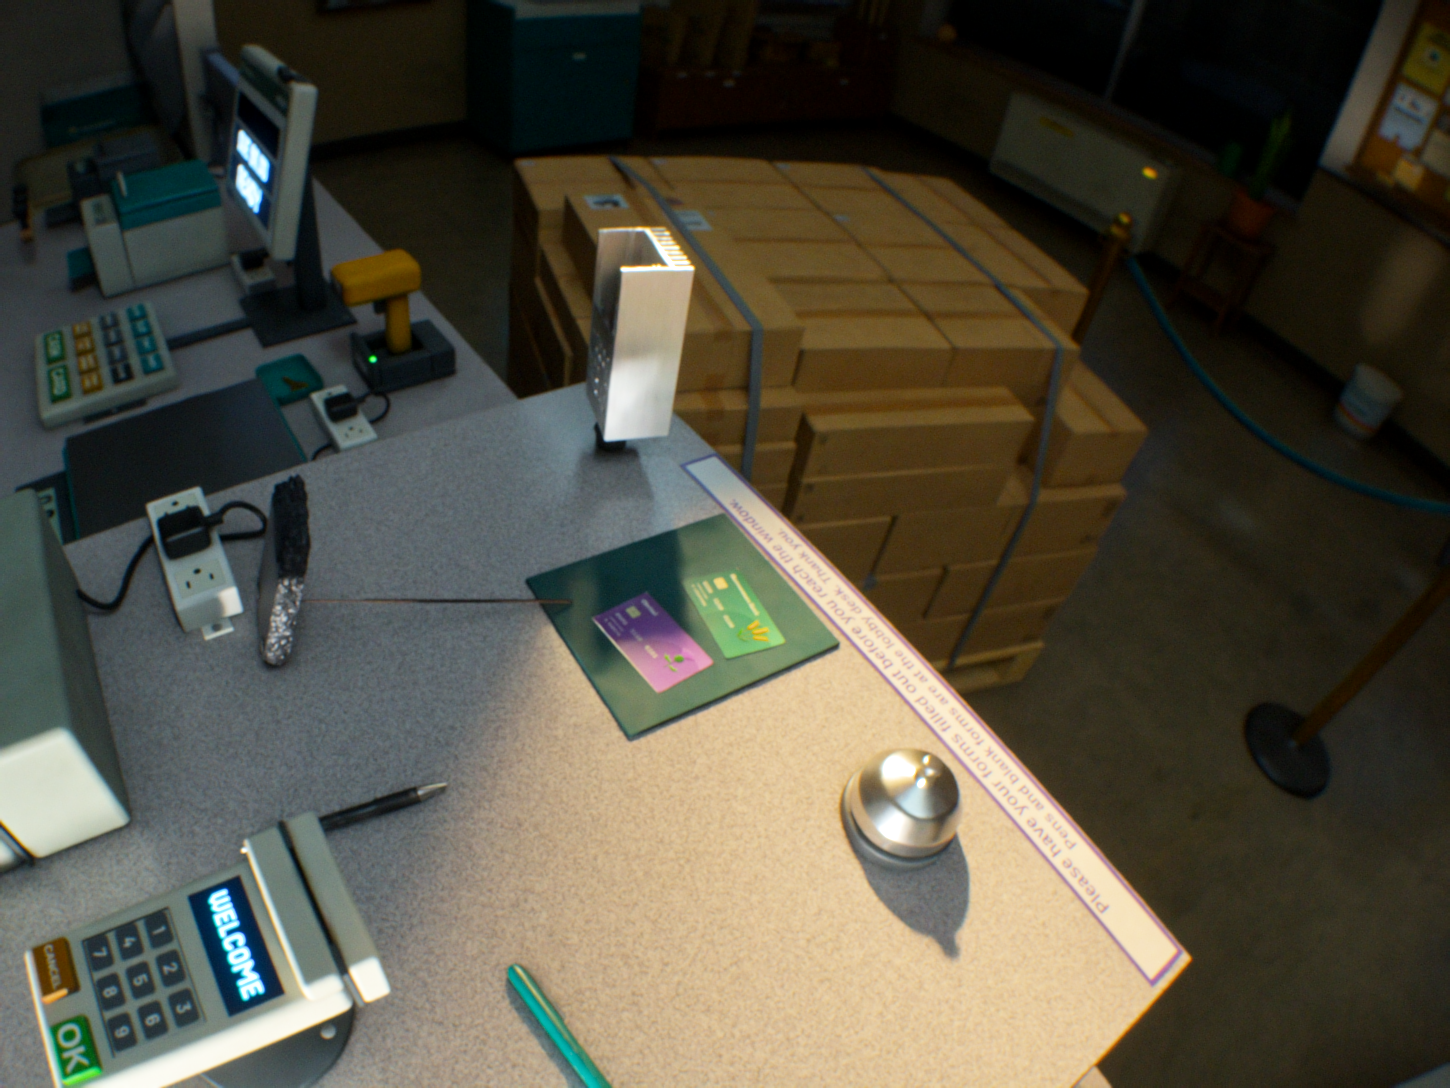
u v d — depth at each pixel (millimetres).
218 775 573
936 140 5071
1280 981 1500
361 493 774
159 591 683
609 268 735
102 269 1364
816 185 1822
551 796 579
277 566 568
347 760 588
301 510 576
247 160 1174
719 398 1318
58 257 1537
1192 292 3626
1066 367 1457
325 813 560
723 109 4622
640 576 716
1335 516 2705
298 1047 447
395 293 1127
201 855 531
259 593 651
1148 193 3790
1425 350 2877
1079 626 2216
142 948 384
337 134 4173
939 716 637
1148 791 1853
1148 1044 1433
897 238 1648
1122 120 3950
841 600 714
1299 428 3135
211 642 651
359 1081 444
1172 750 1937
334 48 3827
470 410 1201
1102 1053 457
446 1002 480
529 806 573
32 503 578
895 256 1587
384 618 677
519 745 605
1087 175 4070
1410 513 2795
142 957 383
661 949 509
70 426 1152
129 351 1235
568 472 807
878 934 518
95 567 697
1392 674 2149
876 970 501
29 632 496
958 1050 464
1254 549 2513
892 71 4962
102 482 972
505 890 531
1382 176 2716
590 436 846
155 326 1286
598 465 816
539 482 795
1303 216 3209
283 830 417
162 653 640
